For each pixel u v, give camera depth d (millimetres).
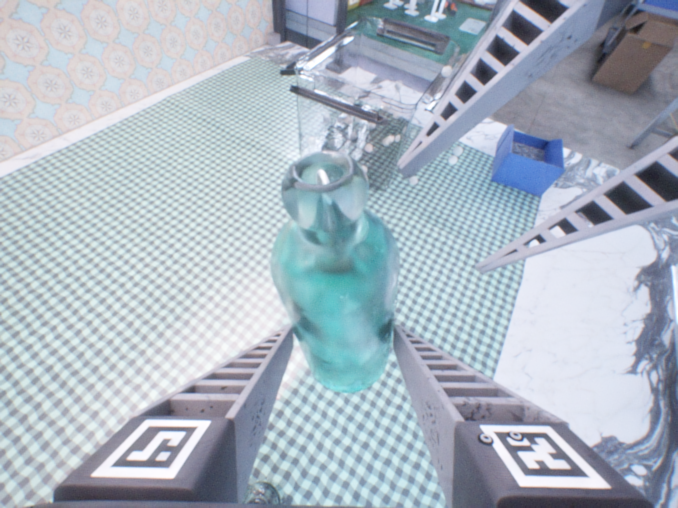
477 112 137
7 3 467
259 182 581
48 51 533
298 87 483
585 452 69
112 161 579
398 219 550
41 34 515
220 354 389
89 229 483
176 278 446
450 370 119
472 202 602
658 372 429
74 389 352
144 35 648
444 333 433
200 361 382
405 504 317
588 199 106
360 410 365
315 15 1071
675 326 471
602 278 519
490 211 591
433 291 473
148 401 351
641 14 2619
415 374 123
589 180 681
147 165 581
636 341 454
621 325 468
